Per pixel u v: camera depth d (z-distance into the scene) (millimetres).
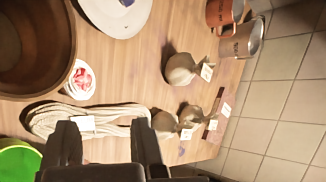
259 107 789
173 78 484
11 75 262
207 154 859
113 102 431
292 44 683
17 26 254
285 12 683
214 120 558
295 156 729
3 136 314
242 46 576
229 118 883
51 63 229
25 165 342
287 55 698
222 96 716
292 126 721
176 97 572
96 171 55
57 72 226
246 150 852
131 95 457
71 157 102
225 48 612
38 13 223
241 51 590
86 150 428
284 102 727
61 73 227
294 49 681
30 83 219
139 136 105
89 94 342
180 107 602
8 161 328
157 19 430
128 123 482
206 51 590
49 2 203
